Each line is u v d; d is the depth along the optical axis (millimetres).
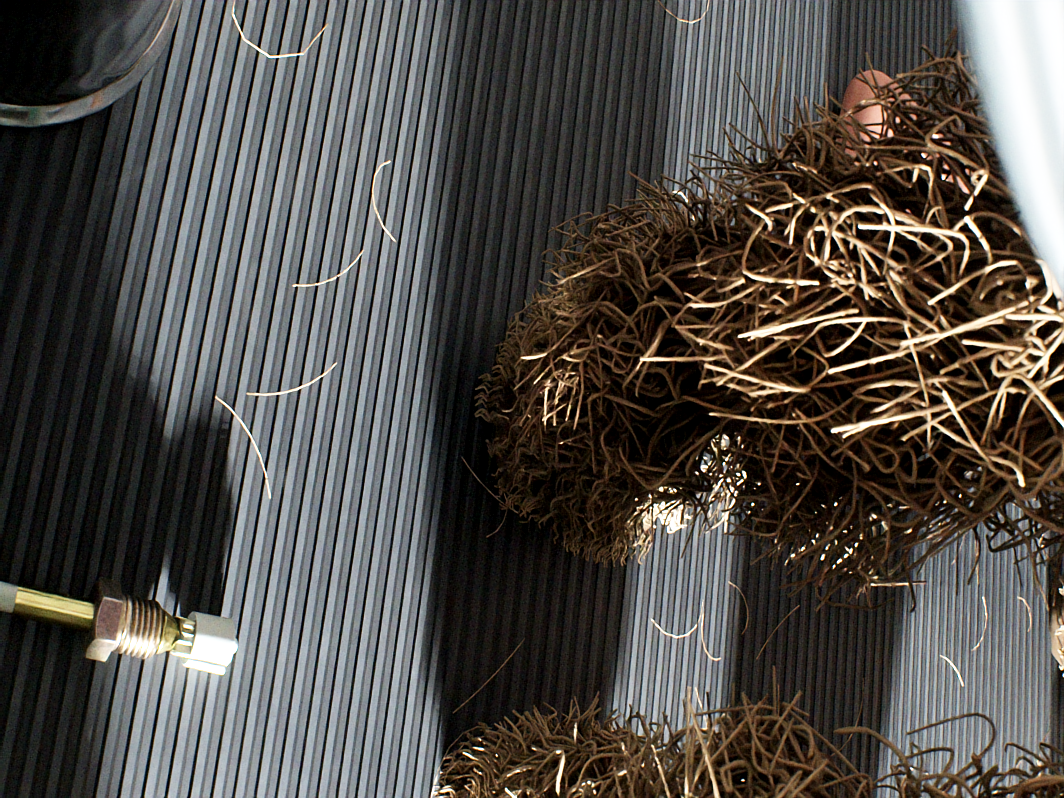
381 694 298
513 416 307
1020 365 176
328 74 312
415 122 327
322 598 291
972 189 186
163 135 280
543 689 330
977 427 191
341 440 300
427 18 335
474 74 343
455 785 290
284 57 304
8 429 250
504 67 350
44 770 245
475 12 346
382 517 305
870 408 211
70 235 263
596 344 223
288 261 297
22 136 259
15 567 247
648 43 391
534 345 270
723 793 192
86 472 259
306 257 301
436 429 319
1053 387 188
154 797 259
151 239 275
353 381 305
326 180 307
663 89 393
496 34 350
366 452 304
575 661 339
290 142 302
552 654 334
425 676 307
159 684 263
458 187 334
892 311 186
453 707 311
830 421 187
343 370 303
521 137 351
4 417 249
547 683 331
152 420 270
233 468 281
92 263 266
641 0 392
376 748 295
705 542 378
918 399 178
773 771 181
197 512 274
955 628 460
